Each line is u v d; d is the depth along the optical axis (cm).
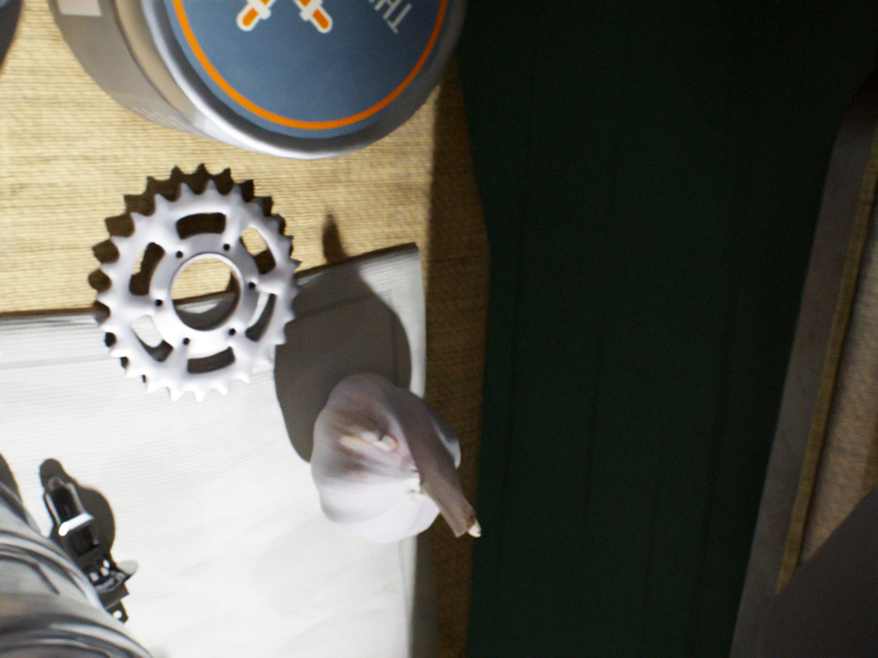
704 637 55.5
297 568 41.8
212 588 39.8
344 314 40.4
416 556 45.1
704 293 53.2
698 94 52.2
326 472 37.9
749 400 51.7
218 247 36.4
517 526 66.6
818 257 33.1
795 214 48.6
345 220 39.7
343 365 40.9
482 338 45.0
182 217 36.0
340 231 39.7
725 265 52.0
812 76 47.2
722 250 52.0
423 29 31.1
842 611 9.7
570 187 59.8
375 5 30.0
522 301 64.0
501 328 65.8
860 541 9.9
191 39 27.2
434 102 40.7
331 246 39.6
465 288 43.6
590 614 62.2
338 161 38.9
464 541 46.7
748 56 49.7
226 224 36.4
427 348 43.1
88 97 33.4
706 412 53.8
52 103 32.9
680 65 52.9
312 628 42.9
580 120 58.7
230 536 39.7
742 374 51.8
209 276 37.0
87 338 35.0
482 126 65.3
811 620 10.0
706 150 52.2
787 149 48.6
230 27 27.7
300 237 38.7
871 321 31.2
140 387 36.4
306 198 38.5
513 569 67.4
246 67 28.2
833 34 46.2
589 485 61.1
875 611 9.3
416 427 38.4
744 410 52.0
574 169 59.4
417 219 41.5
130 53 28.6
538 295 62.8
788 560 33.0
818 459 32.4
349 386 38.6
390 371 42.2
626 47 55.5
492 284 66.1
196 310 36.9
